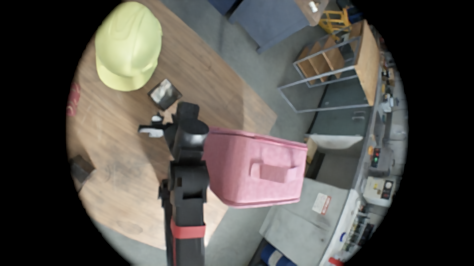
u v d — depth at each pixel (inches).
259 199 12.31
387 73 70.45
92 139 16.56
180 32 21.96
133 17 13.24
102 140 17.18
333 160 89.10
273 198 13.11
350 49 100.68
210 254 59.76
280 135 79.80
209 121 24.51
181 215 9.56
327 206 56.34
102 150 17.17
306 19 46.76
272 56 76.92
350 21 131.73
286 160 13.87
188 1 54.58
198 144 11.59
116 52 13.43
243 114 27.84
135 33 13.63
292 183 14.35
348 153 79.90
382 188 50.33
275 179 11.77
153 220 20.12
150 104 20.15
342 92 85.02
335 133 73.55
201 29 57.71
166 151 21.25
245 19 58.98
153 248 48.48
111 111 17.71
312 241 52.08
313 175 92.77
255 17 55.99
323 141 84.22
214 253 60.71
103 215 16.76
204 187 10.72
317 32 99.96
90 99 16.36
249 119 28.53
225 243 63.45
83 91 15.84
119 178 18.13
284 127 81.31
